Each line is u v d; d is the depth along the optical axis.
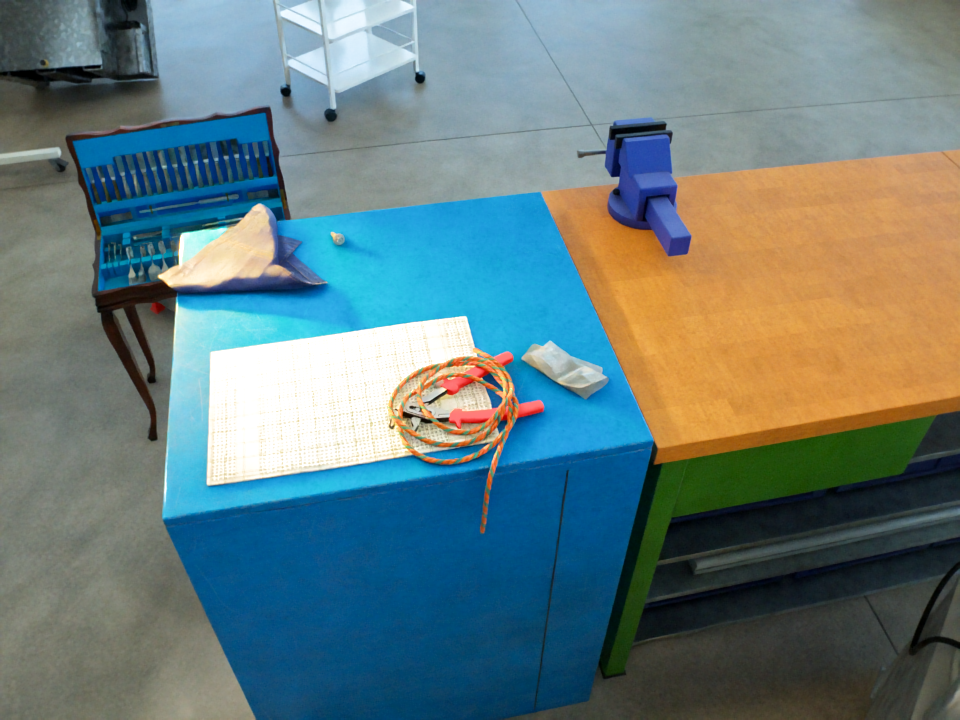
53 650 2.096
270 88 4.195
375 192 3.544
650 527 1.602
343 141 3.834
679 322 1.586
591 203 1.858
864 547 1.954
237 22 4.765
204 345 1.459
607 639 1.991
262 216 1.688
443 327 1.492
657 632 2.026
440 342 1.465
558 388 1.395
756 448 1.506
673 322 1.586
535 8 4.924
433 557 1.423
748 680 2.062
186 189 2.367
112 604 2.191
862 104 4.159
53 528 2.355
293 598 1.424
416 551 1.399
